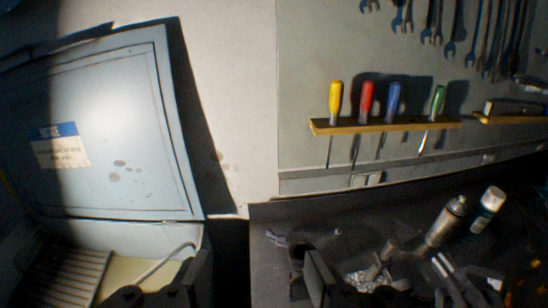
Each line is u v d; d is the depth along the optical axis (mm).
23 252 474
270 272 499
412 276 442
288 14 380
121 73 394
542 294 253
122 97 418
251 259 535
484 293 165
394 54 437
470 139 609
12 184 476
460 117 552
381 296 68
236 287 1037
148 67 395
